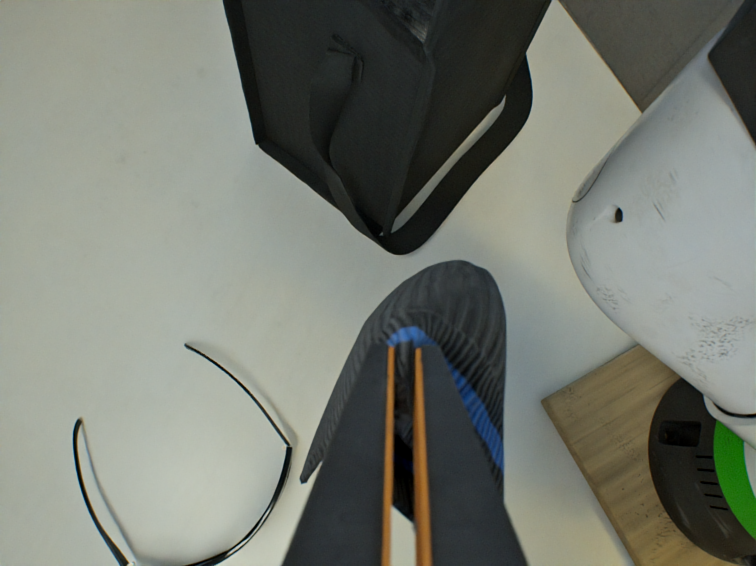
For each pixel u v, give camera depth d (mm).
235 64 533
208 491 424
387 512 85
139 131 506
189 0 551
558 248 499
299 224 490
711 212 201
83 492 397
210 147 506
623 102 548
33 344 447
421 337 123
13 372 440
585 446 436
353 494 87
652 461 431
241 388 448
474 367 139
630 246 247
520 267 492
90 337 451
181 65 529
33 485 417
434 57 267
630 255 249
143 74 523
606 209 261
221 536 416
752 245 194
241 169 502
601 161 285
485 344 142
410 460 155
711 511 386
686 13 1050
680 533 422
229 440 436
